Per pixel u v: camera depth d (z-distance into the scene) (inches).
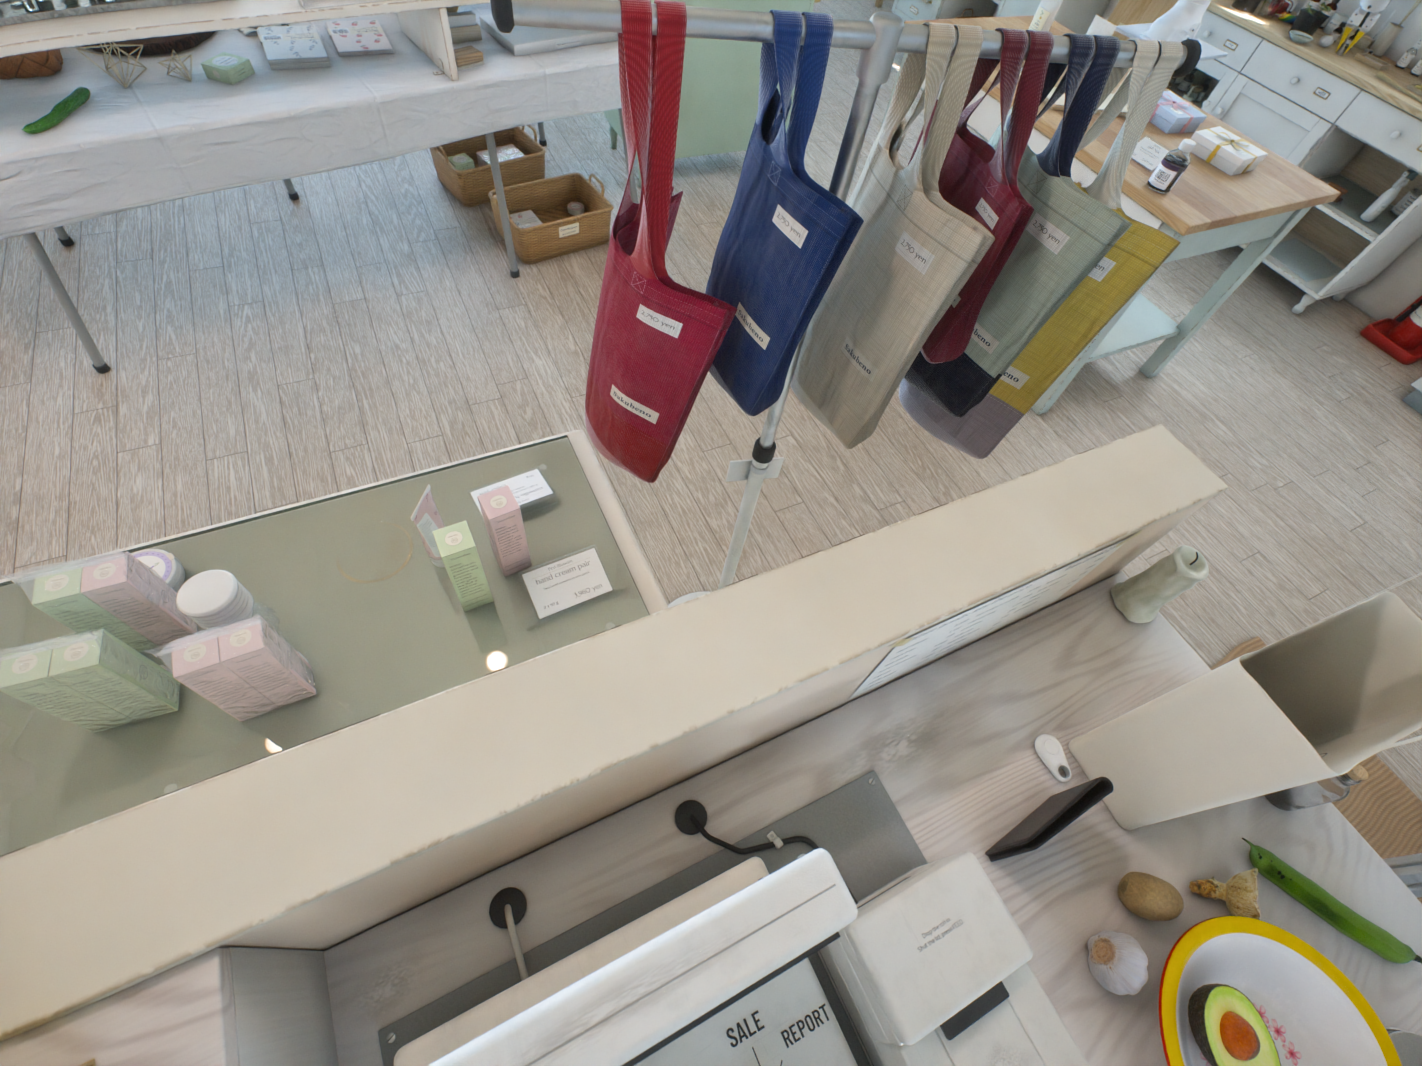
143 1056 14.57
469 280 96.80
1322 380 109.78
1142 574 32.36
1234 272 89.07
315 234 98.47
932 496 84.03
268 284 91.00
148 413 76.13
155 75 65.74
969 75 24.82
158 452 73.30
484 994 21.37
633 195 102.50
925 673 30.11
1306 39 107.45
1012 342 31.59
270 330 86.07
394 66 73.16
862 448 87.28
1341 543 88.52
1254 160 77.61
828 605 22.96
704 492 79.78
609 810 24.54
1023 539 25.77
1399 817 66.89
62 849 16.22
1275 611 80.42
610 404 32.90
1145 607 32.27
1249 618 79.30
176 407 77.12
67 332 81.54
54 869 15.97
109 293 86.22
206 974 15.51
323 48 71.36
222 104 64.27
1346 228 122.52
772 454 42.62
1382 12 110.17
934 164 26.74
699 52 102.16
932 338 31.49
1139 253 29.64
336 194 104.83
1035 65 25.06
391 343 87.47
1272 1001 23.98
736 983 14.64
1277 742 20.44
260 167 67.33
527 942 22.41
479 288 96.05
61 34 53.34
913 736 28.33
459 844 18.70
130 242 92.33
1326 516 91.15
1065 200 27.46
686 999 14.34
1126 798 26.53
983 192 27.72
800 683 21.36
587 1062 13.53
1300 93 109.81
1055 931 24.67
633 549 34.66
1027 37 24.49
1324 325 119.81
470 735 18.98
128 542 66.77
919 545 24.96
